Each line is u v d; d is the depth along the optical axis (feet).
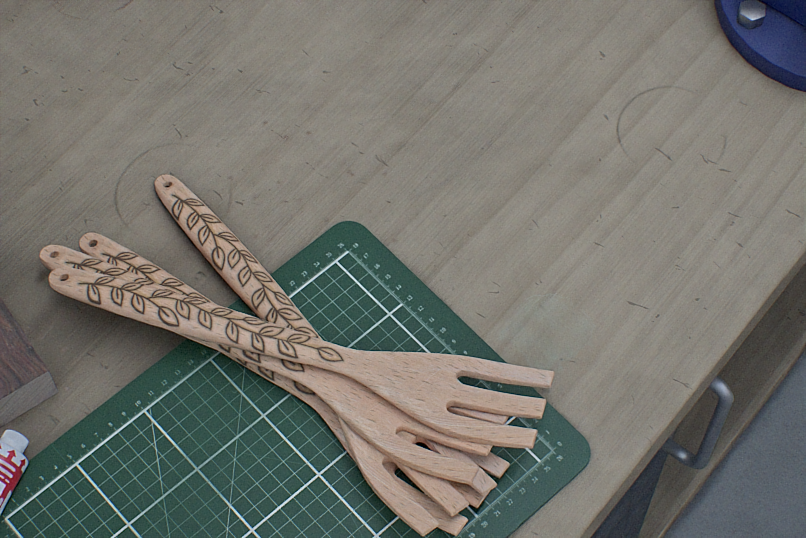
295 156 3.386
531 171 3.364
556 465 3.030
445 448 2.988
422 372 3.017
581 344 3.167
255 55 3.515
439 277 3.242
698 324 3.187
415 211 3.318
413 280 3.226
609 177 3.356
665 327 3.184
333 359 3.011
